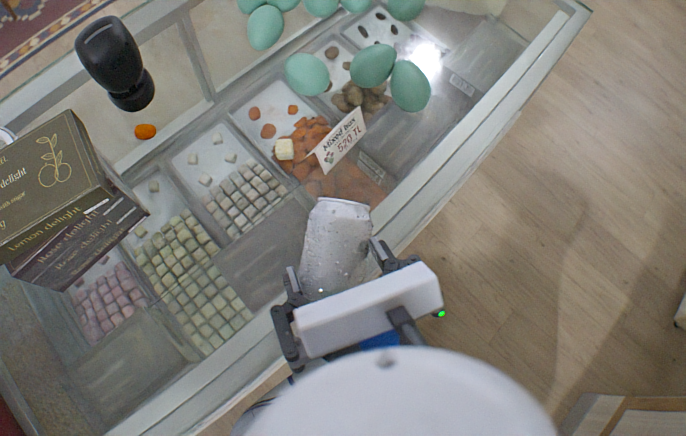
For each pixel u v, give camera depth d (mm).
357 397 102
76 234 417
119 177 524
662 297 1522
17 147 400
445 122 741
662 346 1385
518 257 1657
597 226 1736
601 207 1790
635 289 1555
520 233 1719
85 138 437
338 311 233
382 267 376
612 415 1029
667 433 723
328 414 99
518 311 1523
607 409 1084
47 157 398
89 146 435
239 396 714
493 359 1411
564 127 2035
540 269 1626
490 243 1692
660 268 1605
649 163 1928
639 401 966
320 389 108
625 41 2407
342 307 236
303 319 232
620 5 2594
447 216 1757
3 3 2081
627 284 1571
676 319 1349
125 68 560
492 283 1593
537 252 1670
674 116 2104
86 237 437
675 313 1470
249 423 420
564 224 1743
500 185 1847
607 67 2277
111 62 534
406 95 607
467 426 84
